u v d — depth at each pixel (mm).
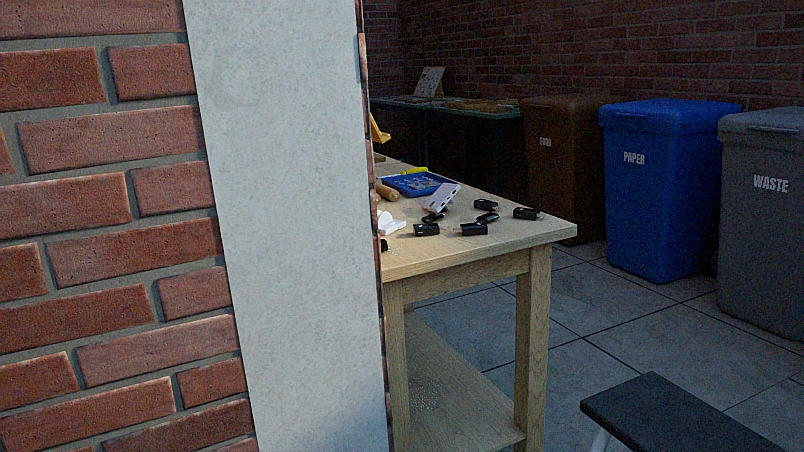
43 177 614
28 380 661
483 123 3635
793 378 1819
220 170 697
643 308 2377
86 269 659
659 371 1914
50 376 671
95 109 619
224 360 772
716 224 2792
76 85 603
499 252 1147
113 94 623
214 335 754
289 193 746
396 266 1045
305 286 794
